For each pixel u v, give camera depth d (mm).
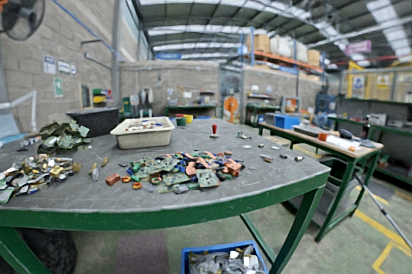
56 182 292
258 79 5780
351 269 577
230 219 1246
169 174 370
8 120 788
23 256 218
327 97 6073
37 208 192
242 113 6025
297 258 773
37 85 1275
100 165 405
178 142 695
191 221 292
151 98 4698
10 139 655
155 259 817
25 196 212
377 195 1194
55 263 461
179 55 4827
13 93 935
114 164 438
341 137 1016
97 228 239
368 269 535
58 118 1757
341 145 813
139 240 959
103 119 797
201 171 368
